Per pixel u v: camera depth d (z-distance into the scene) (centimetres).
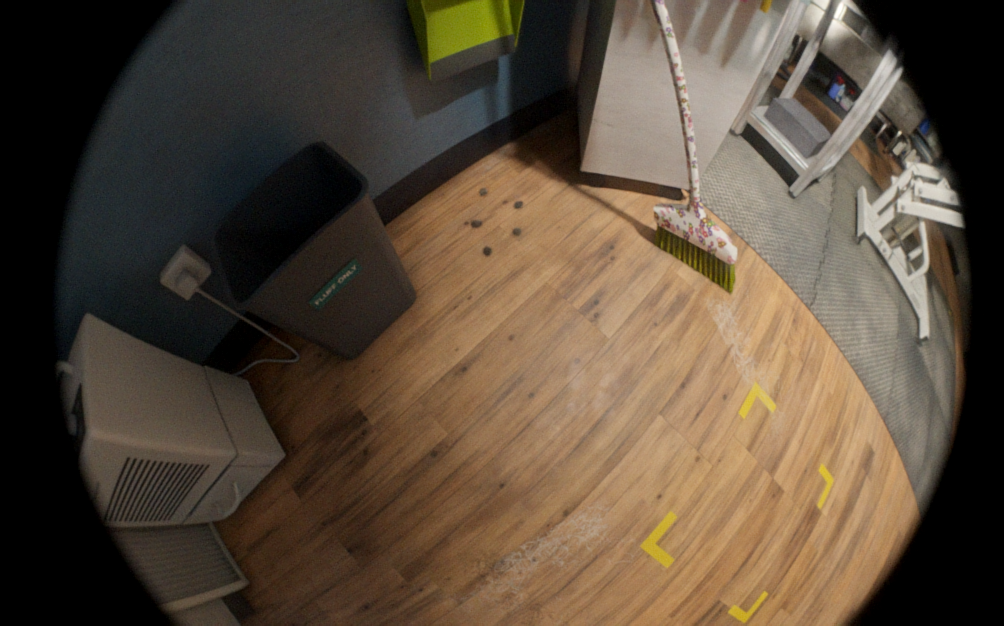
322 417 61.4
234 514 49.9
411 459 58.9
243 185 41.6
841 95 148.6
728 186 86.3
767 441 58.1
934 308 70.7
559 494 56.5
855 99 133.8
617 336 68.6
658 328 69.2
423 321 69.9
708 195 84.1
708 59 41.4
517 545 52.5
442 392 64.1
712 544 50.0
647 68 47.6
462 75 60.8
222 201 39.8
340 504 54.4
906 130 91.8
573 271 74.5
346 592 46.1
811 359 65.3
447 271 74.4
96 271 20.6
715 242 63.8
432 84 52.2
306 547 49.5
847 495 48.3
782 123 77.8
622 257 76.0
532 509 55.4
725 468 56.7
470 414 62.5
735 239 79.3
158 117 19.8
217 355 57.8
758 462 56.4
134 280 29.7
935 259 88.2
